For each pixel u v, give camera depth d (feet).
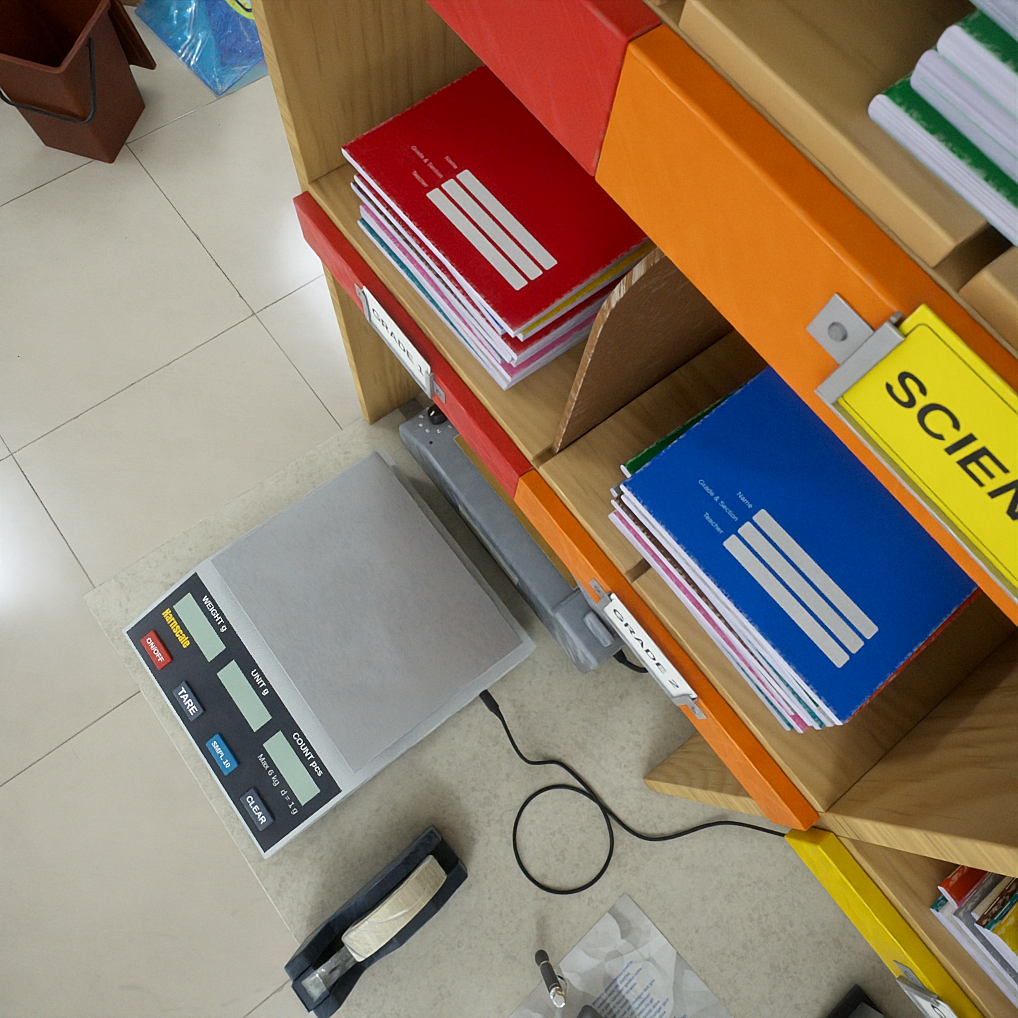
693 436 1.206
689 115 0.523
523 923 2.260
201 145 6.032
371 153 1.320
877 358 0.497
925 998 1.198
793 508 1.177
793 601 1.130
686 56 0.529
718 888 2.323
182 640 2.287
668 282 1.006
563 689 2.484
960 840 0.902
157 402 5.315
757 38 0.503
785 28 0.508
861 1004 2.213
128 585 2.503
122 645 2.441
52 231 5.699
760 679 1.234
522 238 1.284
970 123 0.456
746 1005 2.228
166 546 2.552
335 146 1.517
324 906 2.242
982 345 0.469
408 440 2.559
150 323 5.506
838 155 0.490
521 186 1.318
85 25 5.526
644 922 2.279
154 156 5.971
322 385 5.435
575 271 1.269
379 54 1.401
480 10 0.650
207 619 2.274
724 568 1.140
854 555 1.159
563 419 1.277
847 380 0.531
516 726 2.438
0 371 5.316
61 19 5.536
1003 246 0.494
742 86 0.520
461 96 1.373
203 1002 4.204
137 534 5.010
